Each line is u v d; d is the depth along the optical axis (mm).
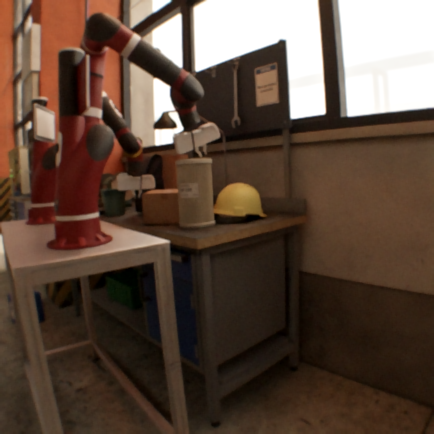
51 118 1573
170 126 1869
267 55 1696
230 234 1303
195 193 1390
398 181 1373
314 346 1758
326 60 1539
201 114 2111
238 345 1463
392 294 1429
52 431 764
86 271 834
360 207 1512
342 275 1607
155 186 1847
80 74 905
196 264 1272
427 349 1320
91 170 944
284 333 1904
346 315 1606
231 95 1909
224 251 1382
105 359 1654
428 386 1319
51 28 2487
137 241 1002
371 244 1487
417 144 1298
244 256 1470
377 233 1462
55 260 784
